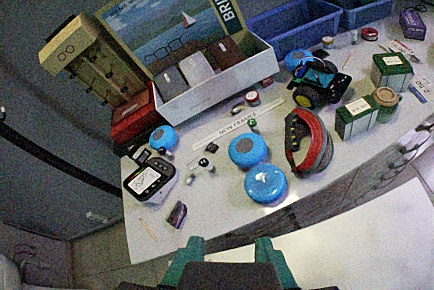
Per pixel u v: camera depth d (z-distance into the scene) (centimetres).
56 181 99.3
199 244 13.5
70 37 39.2
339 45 58.0
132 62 68.4
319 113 48.3
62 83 62.9
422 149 81.4
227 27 56.0
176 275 9.4
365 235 29.9
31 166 84.3
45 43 49.7
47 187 100.2
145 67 57.8
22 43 45.3
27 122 66.9
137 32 48.9
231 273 5.8
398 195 30.6
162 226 48.0
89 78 56.6
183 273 5.7
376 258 26.7
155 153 62.6
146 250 45.7
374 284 24.3
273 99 56.3
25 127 68.0
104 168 105.0
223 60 57.7
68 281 133.7
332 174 39.6
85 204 125.6
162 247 44.8
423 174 90.2
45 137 76.2
